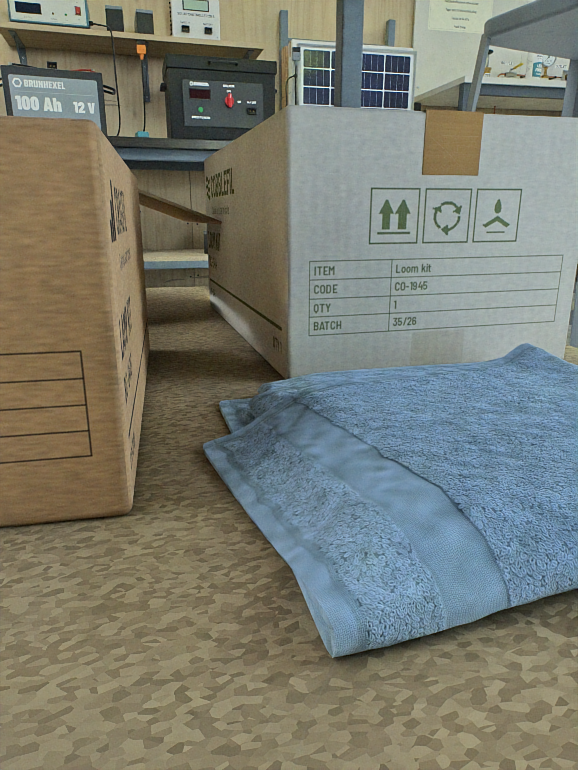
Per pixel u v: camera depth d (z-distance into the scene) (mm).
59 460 239
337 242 433
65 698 159
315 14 2685
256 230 514
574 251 493
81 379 232
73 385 232
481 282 476
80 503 246
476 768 139
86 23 2254
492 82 2447
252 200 520
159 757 142
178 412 387
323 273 437
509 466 229
